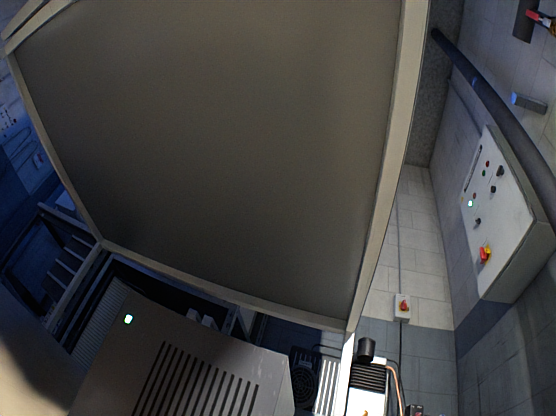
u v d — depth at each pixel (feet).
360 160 1.440
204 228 2.374
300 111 1.385
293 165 1.620
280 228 2.017
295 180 1.686
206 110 1.575
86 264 3.331
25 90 2.063
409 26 0.869
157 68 1.485
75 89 1.836
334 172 1.550
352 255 1.937
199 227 2.394
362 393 3.399
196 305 4.431
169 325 0.951
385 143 1.283
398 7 0.916
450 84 6.303
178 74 1.471
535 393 1.924
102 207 2.986
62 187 11.833
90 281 4.182
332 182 1.599
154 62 1.463
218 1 1.140
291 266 2.276
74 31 1.459
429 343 4.794
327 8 1.025
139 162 2.124
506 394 2.512
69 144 2.406
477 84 3.392
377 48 1.056
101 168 2.428
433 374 4.353
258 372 0.820
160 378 0.810
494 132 3.227
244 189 1.889
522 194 2.337
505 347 2.858
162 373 0.823
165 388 0.787
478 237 3.424
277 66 1.271
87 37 1.467
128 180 2.362
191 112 1.620
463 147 5.550
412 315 5.288
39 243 7.760
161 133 1.822
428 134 7.820
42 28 1.508
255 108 1.462
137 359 0.855
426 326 5.055
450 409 3.815
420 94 7.178
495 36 3.750
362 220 1.699
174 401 0.757
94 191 2.814
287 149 1.563
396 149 1.214
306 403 3.314
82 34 1.461
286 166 1.642
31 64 1.822
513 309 2.868
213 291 2.945
